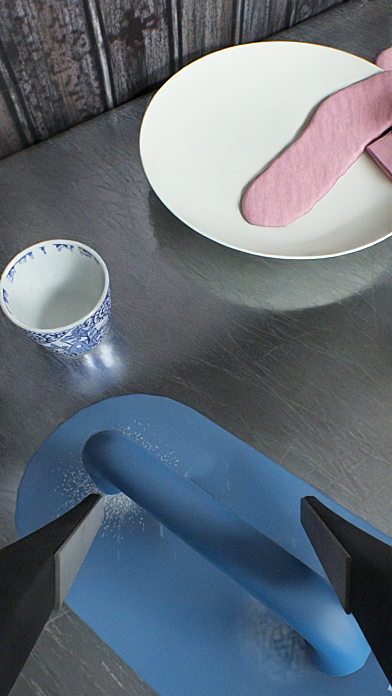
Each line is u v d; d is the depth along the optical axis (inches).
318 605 4.78
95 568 6.53
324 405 15.59
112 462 5.83
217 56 20.40
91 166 19.97
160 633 6.04
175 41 21.41
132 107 21.40
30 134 20.96
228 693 5.64
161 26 20.48
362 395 15.72
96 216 18.88
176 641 5.98
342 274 17.66
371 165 19.24
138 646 5.97
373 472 14.69
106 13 18.77
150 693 12.41
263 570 4.99
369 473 14.68
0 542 13.95
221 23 22.09
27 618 3.50
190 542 5.39
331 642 4.75
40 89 19.67
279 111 20.69
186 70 20.00
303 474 14.68
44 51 18.59
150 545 6.66
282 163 19.08
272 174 18.85
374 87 19.69
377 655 3.52
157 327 16.82
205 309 17.10
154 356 16.36
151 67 21.73
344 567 4.20
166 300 17.27
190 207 17.94
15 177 19.75
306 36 23.35
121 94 21.95
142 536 6.74
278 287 17.46
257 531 5.34
